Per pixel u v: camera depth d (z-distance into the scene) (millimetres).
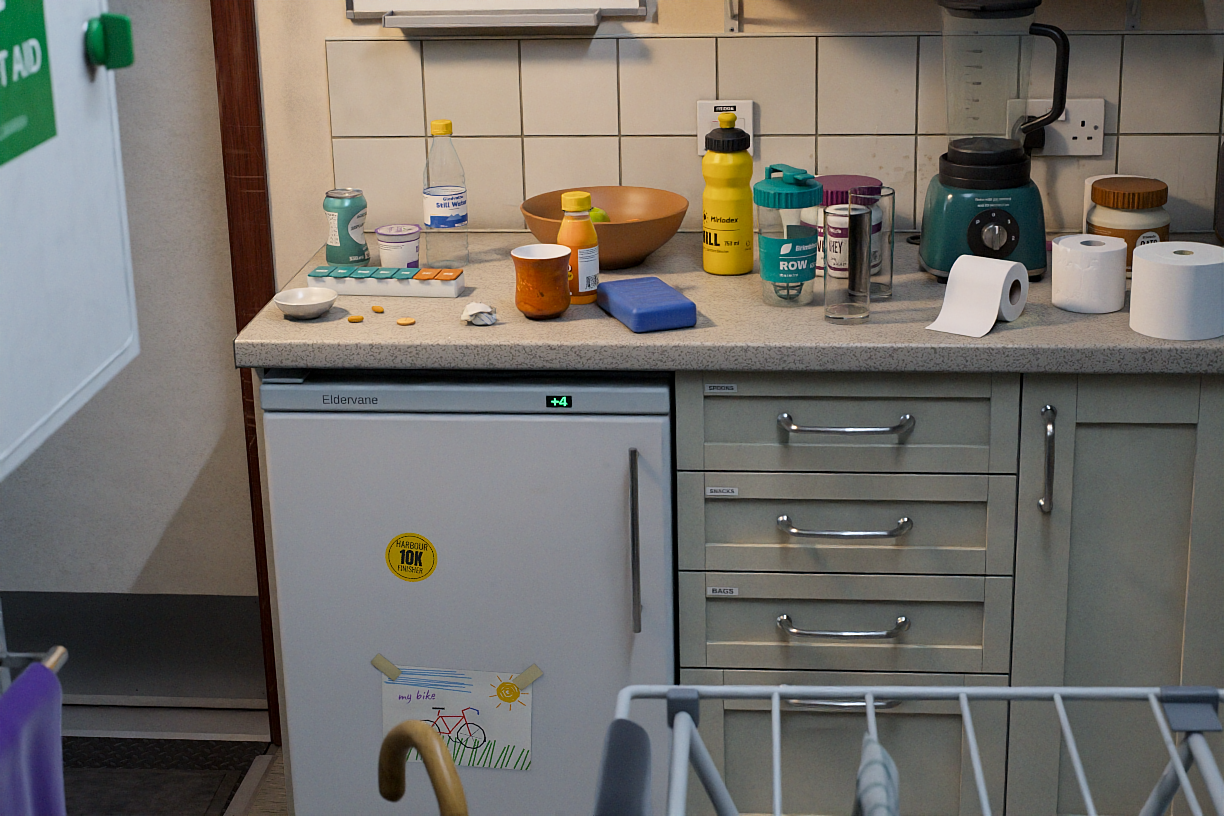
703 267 3093
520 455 2829
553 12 3233
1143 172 3228
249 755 3644
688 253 3195
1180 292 2683
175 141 3480
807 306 2896
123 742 3700
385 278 3040
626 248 3056
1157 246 2766
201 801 3477
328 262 3138
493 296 2984
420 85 3294
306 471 2866
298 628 2941
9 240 1311
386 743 1775
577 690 2929
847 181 3051
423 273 2998
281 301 2912
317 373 2889
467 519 2865
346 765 3001
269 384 2838
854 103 3238
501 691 2940
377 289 2996
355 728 2981
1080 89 3198
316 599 2924
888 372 2756
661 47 3239
